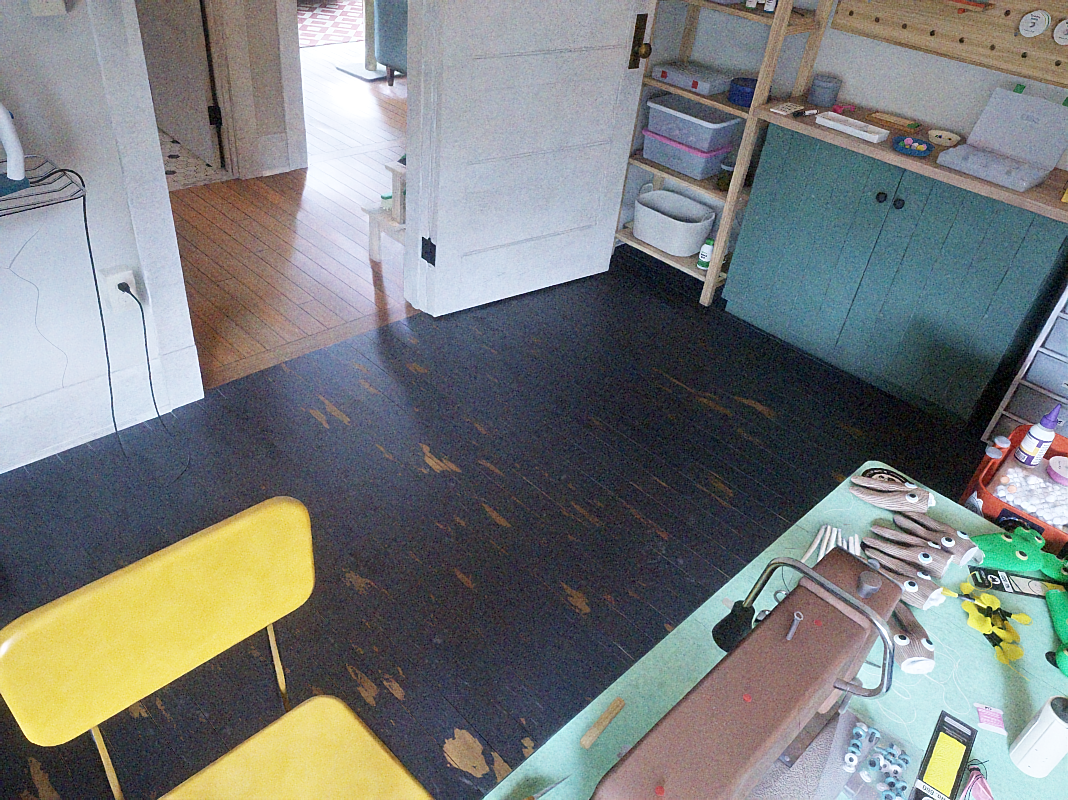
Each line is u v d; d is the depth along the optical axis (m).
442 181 2.840
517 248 3.226
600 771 0.963
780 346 3.280
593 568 2.212
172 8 3.815
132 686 1.035
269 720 1.764
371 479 2.401
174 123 4.245
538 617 2.059
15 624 0.905
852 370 3.152
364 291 3.281
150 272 2.296
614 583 2.177
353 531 2.228
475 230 3.061
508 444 2.599
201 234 3.521
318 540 2.189
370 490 2.364
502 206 3.078
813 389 3.049
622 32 2.984
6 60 1.841
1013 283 2.586
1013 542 1.326
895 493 1.393
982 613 1.231
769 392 3.002
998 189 2.476
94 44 1.945
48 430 2.315
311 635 1.947
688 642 1.127
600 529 2.335
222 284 3.205
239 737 1.727
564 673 1.935
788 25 2.894
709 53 3.467
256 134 3.966
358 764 1.229
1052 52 2.603
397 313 3.172
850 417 2.926
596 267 3.574
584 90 3.020
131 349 2.390
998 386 2.959
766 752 0.711
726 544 2.341
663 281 3.633
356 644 1.939
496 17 2.642
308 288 3.252
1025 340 2.867
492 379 2.880
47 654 0.932
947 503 1.429
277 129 4.050
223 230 3.573
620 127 3.214
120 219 2.184
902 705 1.084
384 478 2.411
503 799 0.924
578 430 2.696
